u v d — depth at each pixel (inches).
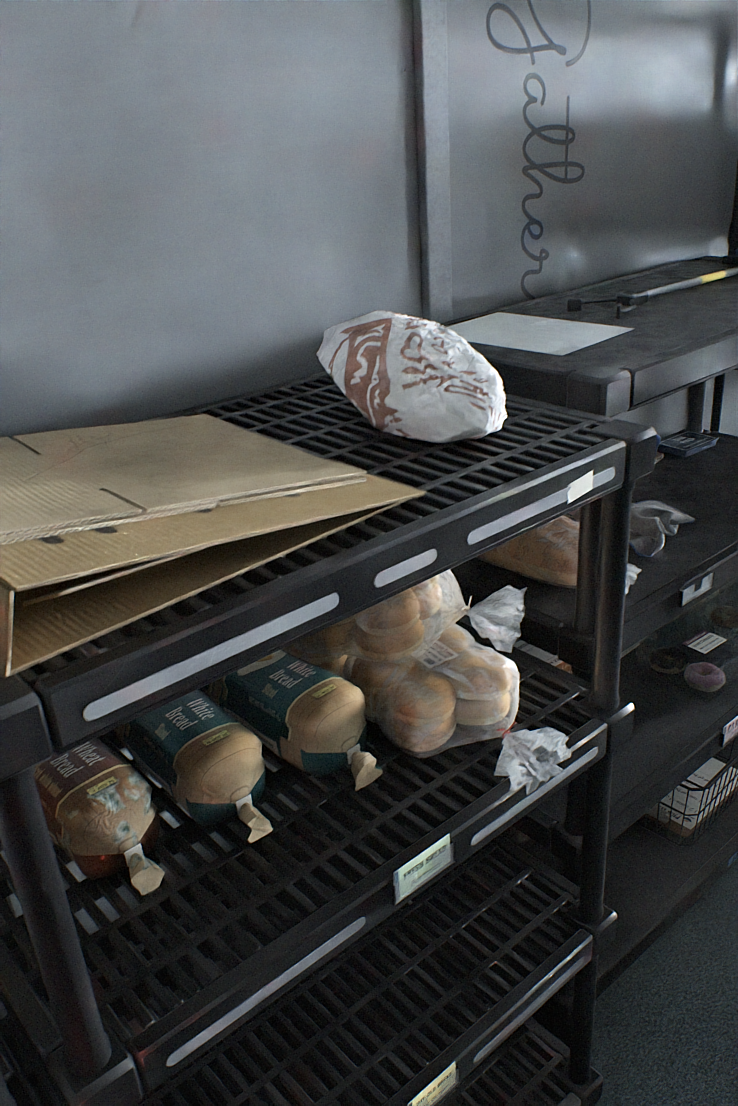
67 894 42.13
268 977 38.13
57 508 33.23
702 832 86.56
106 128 46.64
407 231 61.63
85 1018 32.97
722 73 80.04
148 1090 35.60
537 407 49.99
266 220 54.31
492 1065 68.29
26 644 29.69
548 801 68.11
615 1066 71.69
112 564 29.24
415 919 60.87
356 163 57.32
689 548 67.55
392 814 45.65
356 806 46.87
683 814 83.08
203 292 52.99
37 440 42.82
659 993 77.31
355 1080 50.53
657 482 79.36
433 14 57.04
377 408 45.41
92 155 46.58
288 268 56.31
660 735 74.28
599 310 65.96
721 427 98.47
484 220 66.35
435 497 39.24
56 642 29.69
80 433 44.40
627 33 70.50
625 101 72.67
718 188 84.83
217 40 49.09
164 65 47.62
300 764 47.94
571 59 67.35
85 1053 33.54
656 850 85.21
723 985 77.60
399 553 35.76
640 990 77.69
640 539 68.11
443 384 43.88
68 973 31.84
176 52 47.83
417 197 61.33
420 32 56.96
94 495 35.08
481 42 61.32
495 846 65.90
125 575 33.83
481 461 43.51
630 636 59.65
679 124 78.13
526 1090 66.37
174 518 33.96
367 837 44.68
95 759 43.73
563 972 56.94
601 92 70.53
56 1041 35.29
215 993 36.83
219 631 31.02
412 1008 54.40
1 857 44.57
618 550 47.86
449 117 61.42
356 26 54.42
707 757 74.00
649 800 69.09
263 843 44.51
